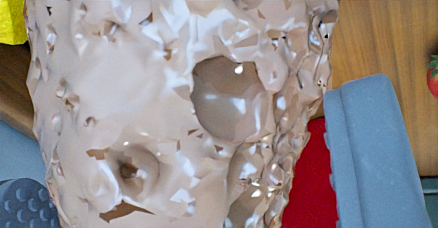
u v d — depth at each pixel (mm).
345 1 199
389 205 74
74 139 91
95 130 88
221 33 85
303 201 276
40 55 100
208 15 84
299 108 101
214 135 90
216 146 88
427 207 344
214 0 85
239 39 86
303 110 104
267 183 100
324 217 264
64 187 95
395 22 208
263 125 92
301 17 91
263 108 92
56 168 97
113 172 89
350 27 214
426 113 274
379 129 83
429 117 277
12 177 253
